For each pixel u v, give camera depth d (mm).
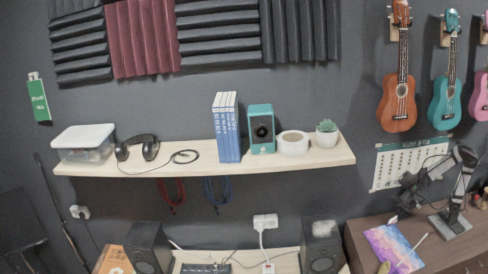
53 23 1013
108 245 1412
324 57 1070
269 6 1020
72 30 1025
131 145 1222
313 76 1139
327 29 1059
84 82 1147
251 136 1052
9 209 1138
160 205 1365
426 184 1151
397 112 1082
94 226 1445
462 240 1043
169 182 1315
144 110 1191
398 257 1070
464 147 1059
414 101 1080
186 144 1202
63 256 1585
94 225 1442
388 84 1059
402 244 1137
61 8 1003
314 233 1138
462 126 1214
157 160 1089
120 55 1093
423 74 1127
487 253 952
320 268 1129
